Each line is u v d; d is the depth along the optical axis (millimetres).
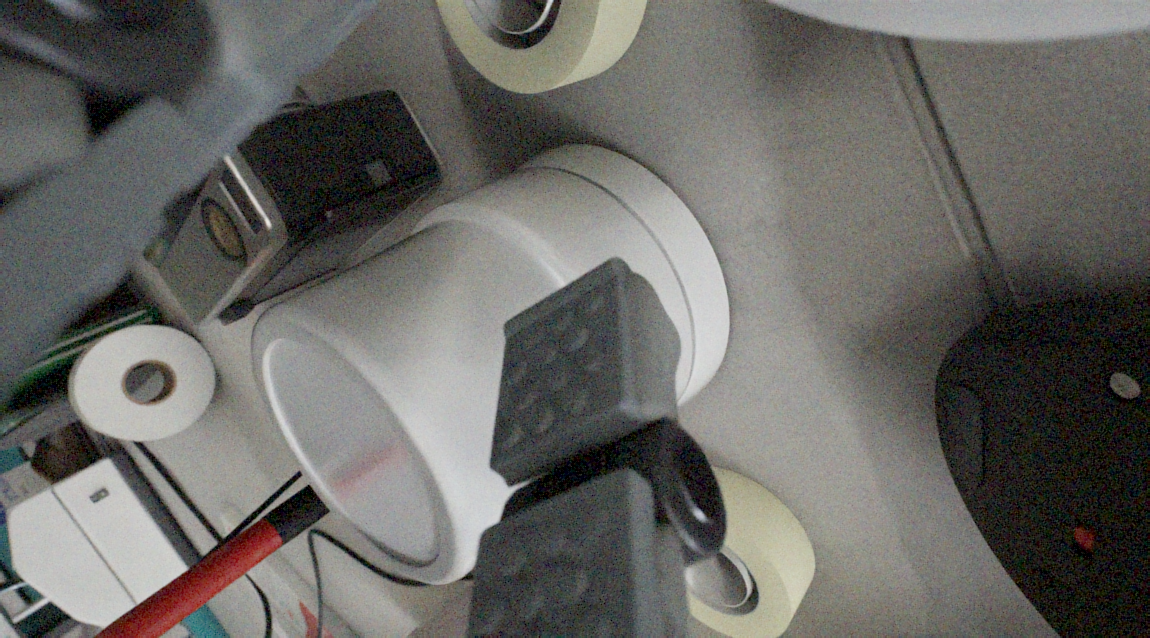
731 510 197
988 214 133
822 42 137
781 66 144
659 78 163
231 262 206
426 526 136
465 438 123
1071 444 114
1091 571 122
